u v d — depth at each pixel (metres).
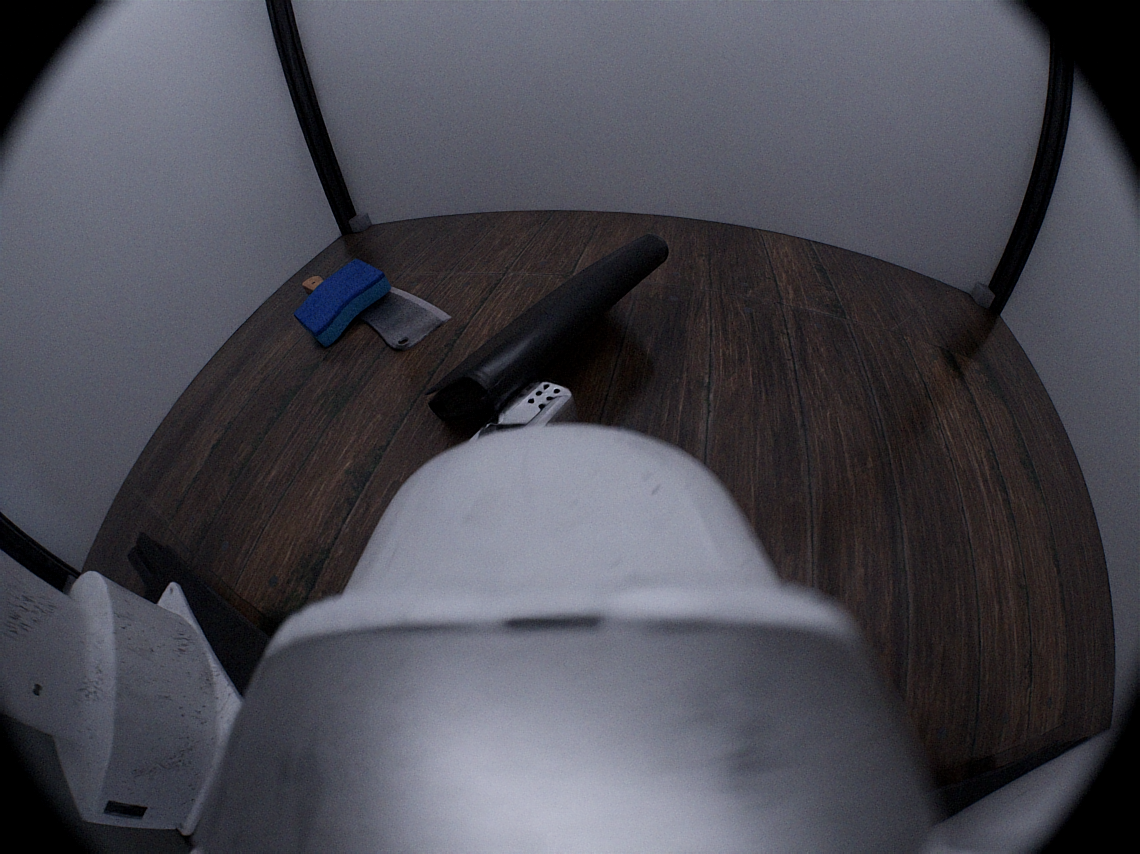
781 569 0.189
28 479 0.136
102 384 0.242
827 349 0.290
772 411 0.255
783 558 0.192
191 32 0.139
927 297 0.340
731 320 0.320
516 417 0.192
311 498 0.248
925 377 0.260
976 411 0.230
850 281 0.358
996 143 0.170
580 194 0.483
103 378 0.242
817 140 0.315
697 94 0.326
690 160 0.399
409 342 0.340
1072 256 0.139
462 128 0.431
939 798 0.063
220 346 0.419
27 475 0.134
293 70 0.325
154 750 0.066
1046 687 0.077
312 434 0.287
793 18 0.202
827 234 0.406
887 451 0.222
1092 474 0.137
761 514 0.210
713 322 0.320
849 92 0.246
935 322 0.309
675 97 0.338
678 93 0.332
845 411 0.248
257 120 0.335
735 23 0.236
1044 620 0.108
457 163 0.479
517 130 0.422
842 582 0.177
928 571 0.166
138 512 0.254
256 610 0.196
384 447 0.270
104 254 0.201
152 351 0.310
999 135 0.158
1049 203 0.151
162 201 0.255
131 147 0.171
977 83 0.128
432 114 0.417
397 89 0.385
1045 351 0.225
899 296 0.340
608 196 0.475
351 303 0.363
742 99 0.312
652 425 0.258
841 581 0.177
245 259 0.422
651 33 0.277
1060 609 0.104
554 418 0.196
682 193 0.440
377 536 0.056
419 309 0.372
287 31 0.266
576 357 0.306
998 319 0.313
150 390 0.317
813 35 0.209
